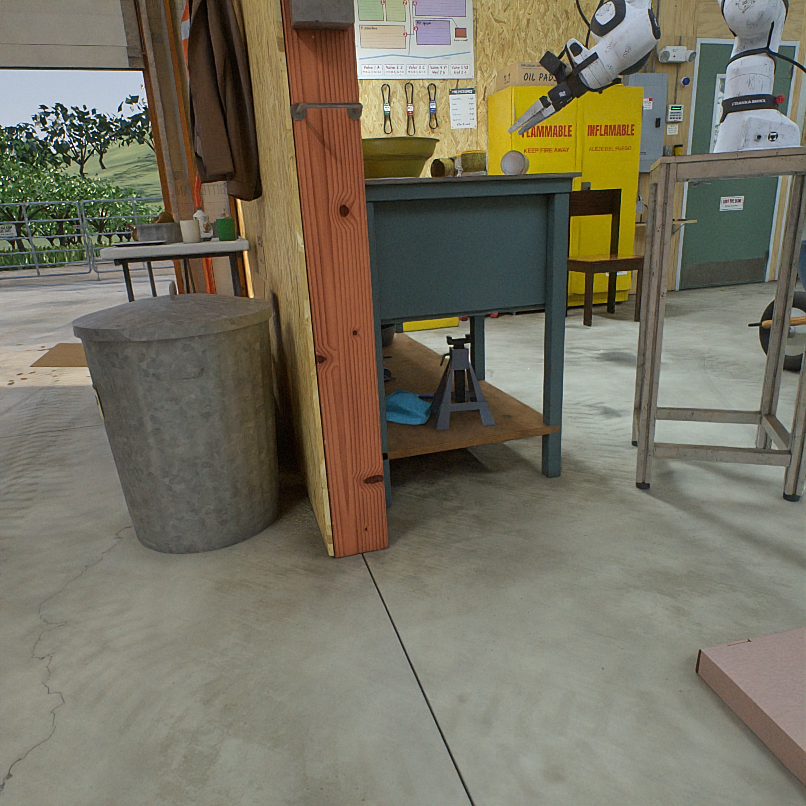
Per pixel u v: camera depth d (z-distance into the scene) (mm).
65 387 3318
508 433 1812
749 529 1551
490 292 1706
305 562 1506
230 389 1484
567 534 1572
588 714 1014
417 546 1552
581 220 4710
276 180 1519
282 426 2502
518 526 1624
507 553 1500
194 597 1388
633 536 1547
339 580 1424
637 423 1935
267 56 1352
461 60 4551
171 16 4000
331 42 1187
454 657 1159
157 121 4106
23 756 989
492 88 4684
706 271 5727
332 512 1474
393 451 1719
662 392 2696
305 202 1256
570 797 873
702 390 2695
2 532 1738
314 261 1295
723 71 5202
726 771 901
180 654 1206
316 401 1383
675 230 5484
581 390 2786
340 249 1303
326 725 1019
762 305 4703
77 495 1955
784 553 1440
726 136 1593
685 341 3642
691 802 857
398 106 4523
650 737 964
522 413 1976
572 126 4477
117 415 1467
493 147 4693
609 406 2547
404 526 1655
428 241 1613
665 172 1527
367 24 4300
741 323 4076
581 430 2292
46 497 1952
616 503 1721
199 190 4030
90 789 925
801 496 1707
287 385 2060
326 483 1448
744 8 1439
